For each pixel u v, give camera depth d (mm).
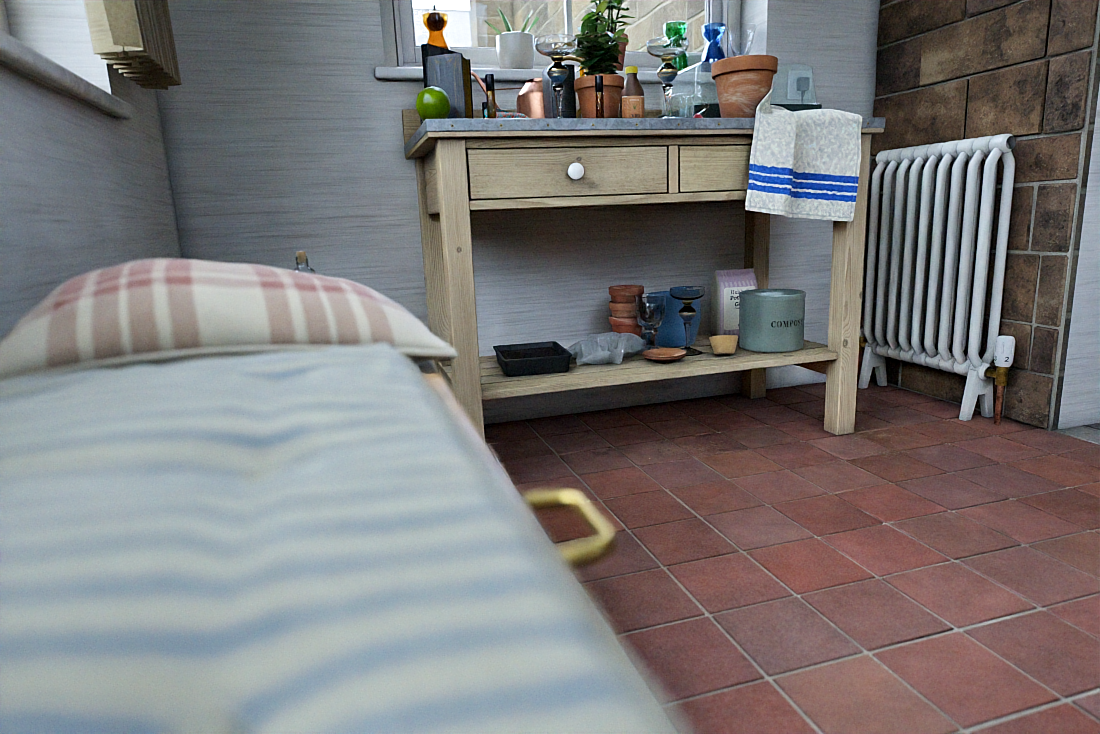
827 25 2155
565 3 2084
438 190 1462
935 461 1621
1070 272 1711
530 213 2002
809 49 2154
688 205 2139
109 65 1329
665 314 1920
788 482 1536
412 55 1976
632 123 1485
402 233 1910
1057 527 1274
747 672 913
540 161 1468
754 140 1568
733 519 1364
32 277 907
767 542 1264
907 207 2032
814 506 1407
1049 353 1767
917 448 1720
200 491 244
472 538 217
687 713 843
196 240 1768
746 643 975
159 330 563
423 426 333
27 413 338
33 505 228
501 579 190
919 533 1274
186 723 148
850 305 1761
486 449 430
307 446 317
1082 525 1278
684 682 900
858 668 911
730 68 1572
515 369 1665
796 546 1245
